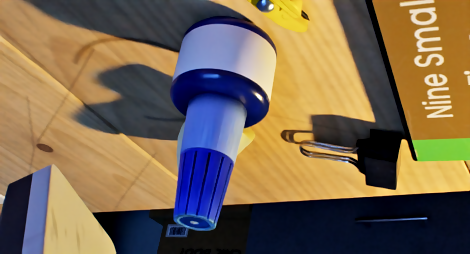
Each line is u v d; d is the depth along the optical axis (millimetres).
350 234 1490
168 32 269
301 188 387
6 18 279
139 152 379
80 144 383
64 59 301
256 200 416
